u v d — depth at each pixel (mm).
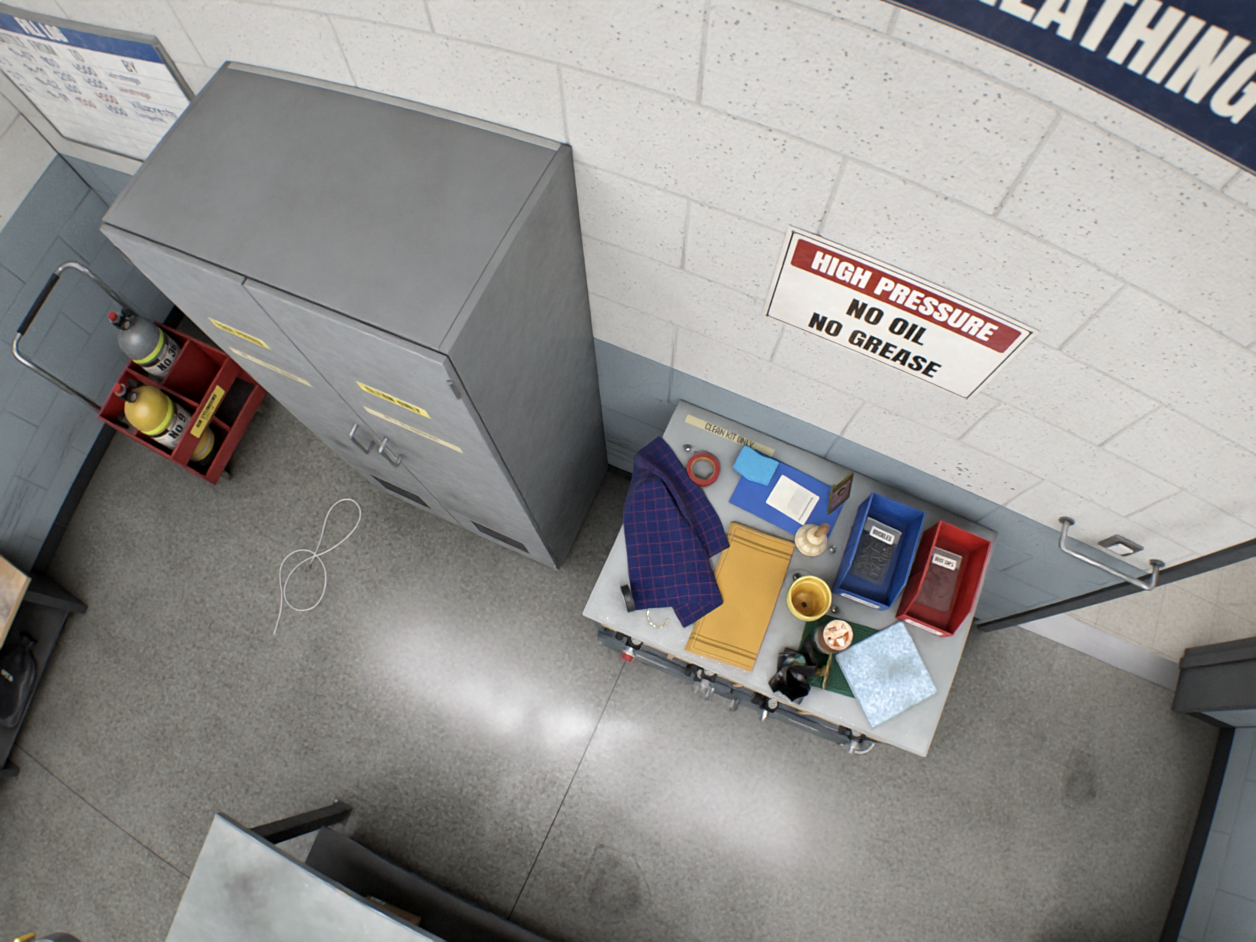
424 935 1696
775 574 1850
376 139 1213
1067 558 1831
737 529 1882
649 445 1966
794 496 1910
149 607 2792
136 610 2788
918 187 964
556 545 2505
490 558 2847
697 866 2514
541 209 1195
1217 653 2437
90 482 2953
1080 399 1213
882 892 2467
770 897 2475
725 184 1138
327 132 1222
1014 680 2681
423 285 1123
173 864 2490
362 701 2692
